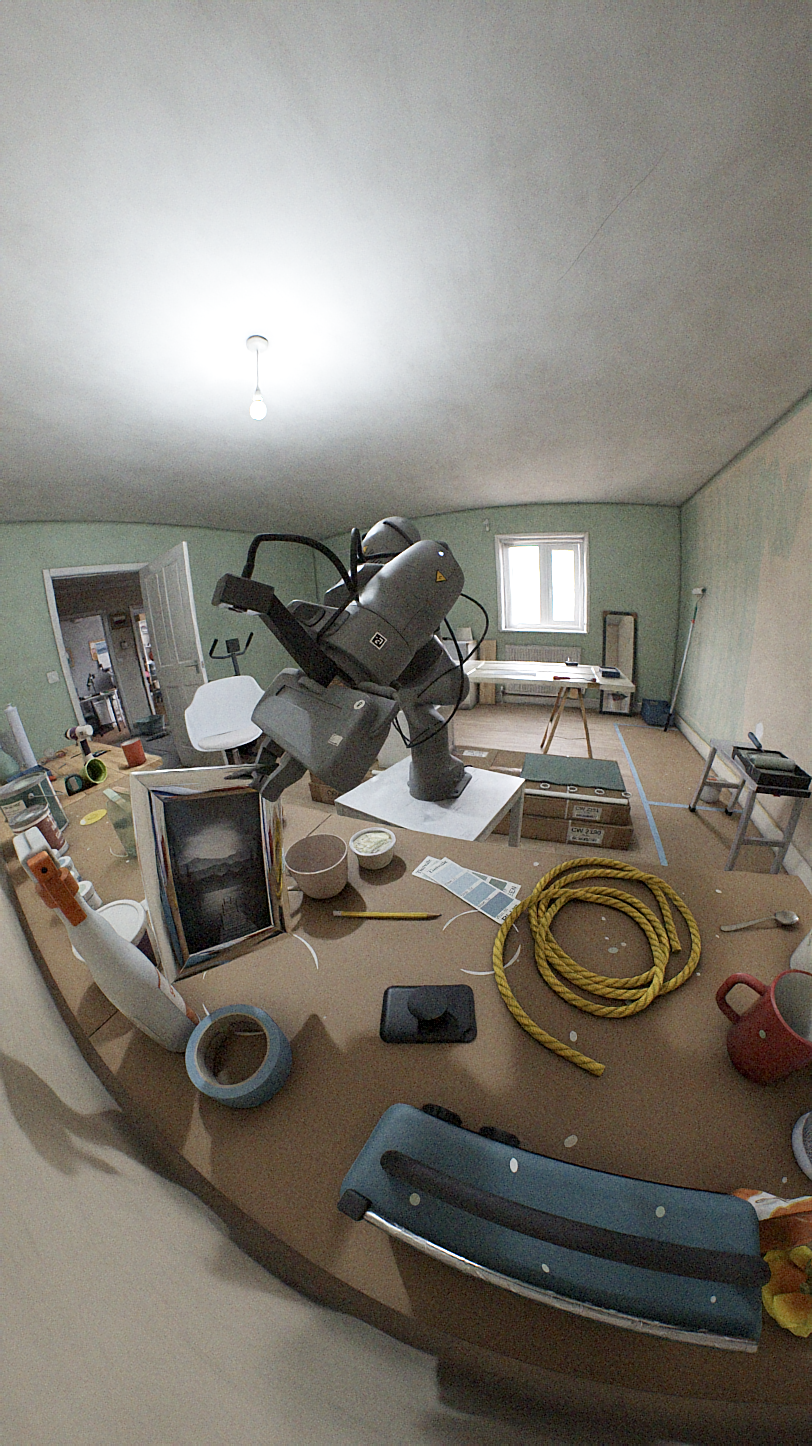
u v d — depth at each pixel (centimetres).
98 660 519.5
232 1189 13.2
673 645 318.8
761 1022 16.5
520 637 388.7
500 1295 7.4
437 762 96.9
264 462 179.1
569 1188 8.7
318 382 107.2
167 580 216.1
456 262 48.1
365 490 266.7
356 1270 9.1
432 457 206.9
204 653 313.6
